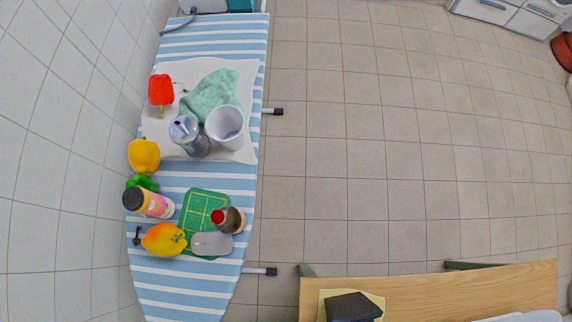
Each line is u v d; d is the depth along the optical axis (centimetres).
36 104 44.5
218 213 47.2
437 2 201.2
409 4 200.9
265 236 154.9
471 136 170.8
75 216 59.3
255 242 154.0
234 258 68.0
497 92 180.6
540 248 150.2
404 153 167.3
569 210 156.5
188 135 61.5
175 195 72.0
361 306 56.3
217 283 66.4
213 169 73.8
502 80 183.8
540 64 190.9
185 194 71.8
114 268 75.9
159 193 67.3
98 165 69.4
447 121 173.3
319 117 173.0
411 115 174.0
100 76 66.6
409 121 172.9
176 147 75.3
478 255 150.7
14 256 38.1
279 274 149.6
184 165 74.1
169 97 73.3
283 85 178.8
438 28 194.8
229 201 71.4
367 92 177.9
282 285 148.1
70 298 54.0
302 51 185.9
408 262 150.7
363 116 173.4
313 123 172.0
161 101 72.1
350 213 158.2
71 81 55.0
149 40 91.8
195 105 71.9
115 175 78.3
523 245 151.2
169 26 86.9
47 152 49.2
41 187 47.5
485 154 167.6
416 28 193.8
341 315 52.6
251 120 77.3
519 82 184.1
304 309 72.0
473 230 154.8
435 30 194.1
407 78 181.3
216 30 85.8
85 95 61.2
